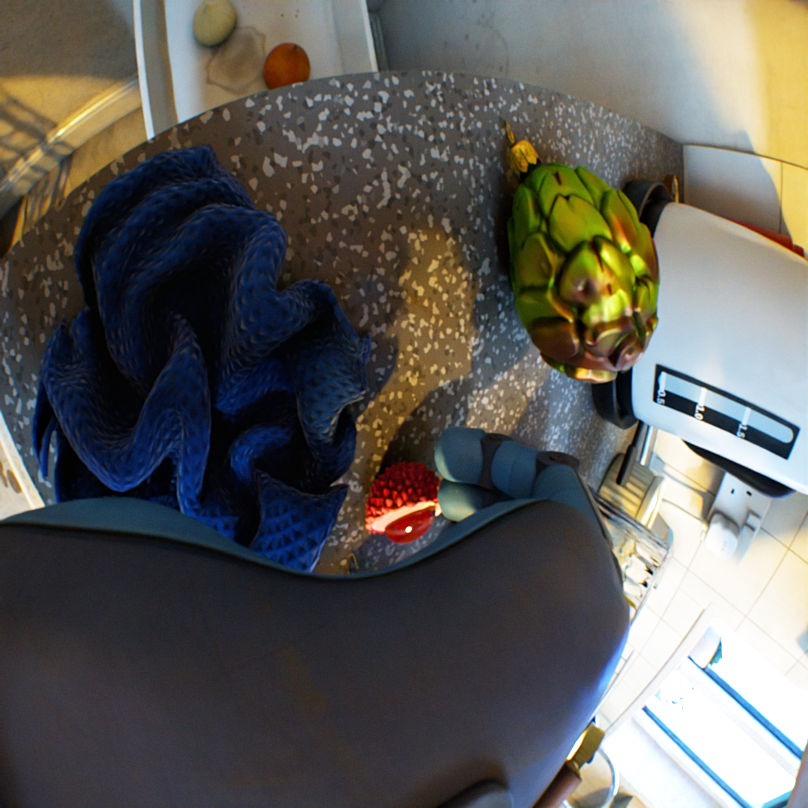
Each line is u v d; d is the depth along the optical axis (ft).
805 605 0.562
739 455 0.448
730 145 0.617
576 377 0.391
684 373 0.499
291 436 0.319
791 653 0.602
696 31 0.501
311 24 0.967
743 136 0.548
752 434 0.388
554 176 0.321
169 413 0.206
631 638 1.877
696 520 1.114
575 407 0.709
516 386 0.556
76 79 0.777
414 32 1.836
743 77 0.430
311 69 1.055
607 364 0.356
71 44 0.523
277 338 0.243
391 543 0.504
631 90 0.896
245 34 0.847
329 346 0.287
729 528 0.927
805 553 0.594
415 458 0.476
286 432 0.311
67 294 0.177
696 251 0.445
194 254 0.209
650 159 0.646
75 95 0.883
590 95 1.081
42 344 0.168
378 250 0.351
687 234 0.465
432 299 0.410
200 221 0.203
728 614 1.055
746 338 0.365
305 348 0.286
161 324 0.222
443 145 0.349
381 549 0.496
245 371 0.267
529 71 1.293
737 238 0.379
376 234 0.344
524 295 0.376
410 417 0.448
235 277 0.225
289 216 0.288
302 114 0.259
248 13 0.810
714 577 1.147
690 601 1.325
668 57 0.671
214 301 0.263
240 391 0.290
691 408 0.510
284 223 0.288
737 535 0.893
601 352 0.332
